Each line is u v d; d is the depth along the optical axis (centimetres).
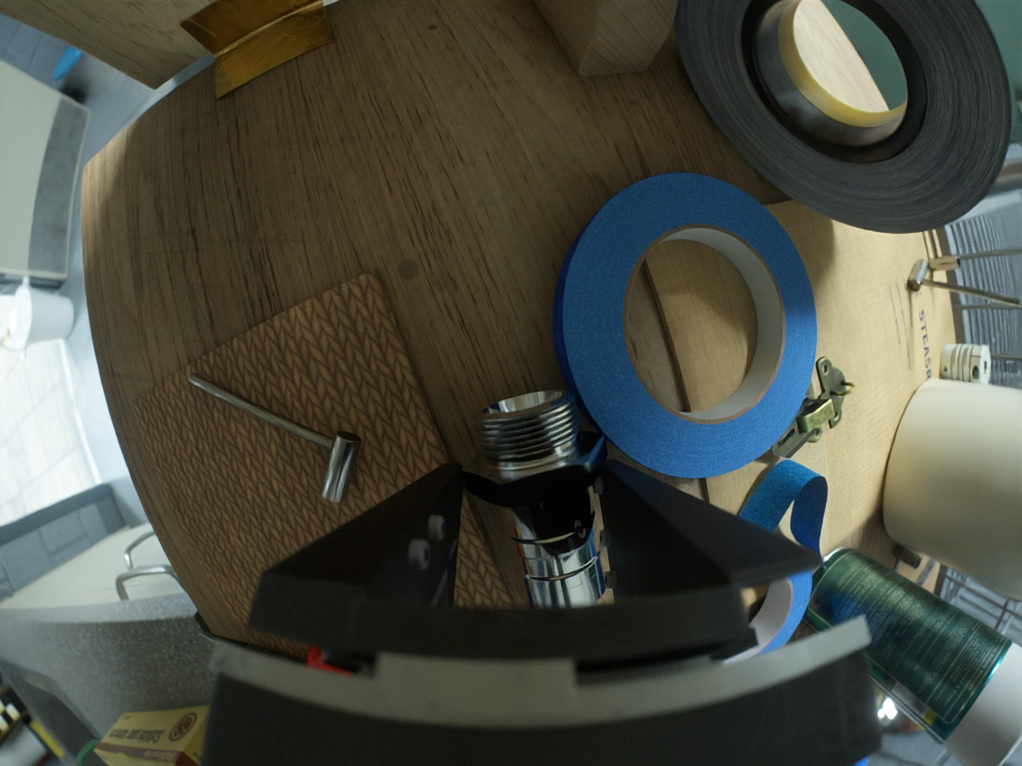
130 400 14.4
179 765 10.3
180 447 14.6
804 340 13.9
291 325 14.4
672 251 15.0
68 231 85.9
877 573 13.8
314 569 5.2
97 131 82.7
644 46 12.3
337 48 13.3
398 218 14.6
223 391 14.0
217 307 14.4
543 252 15.1
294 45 12.9
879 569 14.0
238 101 13.2
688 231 13.6
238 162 13.7
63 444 96.3
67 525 72.8
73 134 73.4
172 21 8.1
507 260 15.1
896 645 9.6
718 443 14.1
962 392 12.8
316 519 15.3
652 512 8.1
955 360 15.6
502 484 11.2
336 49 13.3
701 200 13.1
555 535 12.2
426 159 14.4
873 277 15.9
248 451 14.8
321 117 13.8
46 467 96.0
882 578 13.2
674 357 15.8
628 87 14.5
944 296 16.6
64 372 93.7
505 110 14.3
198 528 15.0
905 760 14.4
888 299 16.1
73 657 15.6
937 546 12.4
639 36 11.5
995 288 20.7
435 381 15.4
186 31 9.4
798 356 14.0
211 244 14.0
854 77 14.9
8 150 39.4
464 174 14.6
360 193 14.4
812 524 14.8
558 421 11.8
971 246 19.8
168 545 15.3
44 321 75.3
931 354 16.9
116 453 99.3
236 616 15.6
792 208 15.2
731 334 15.6
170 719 15.0
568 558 12.3
